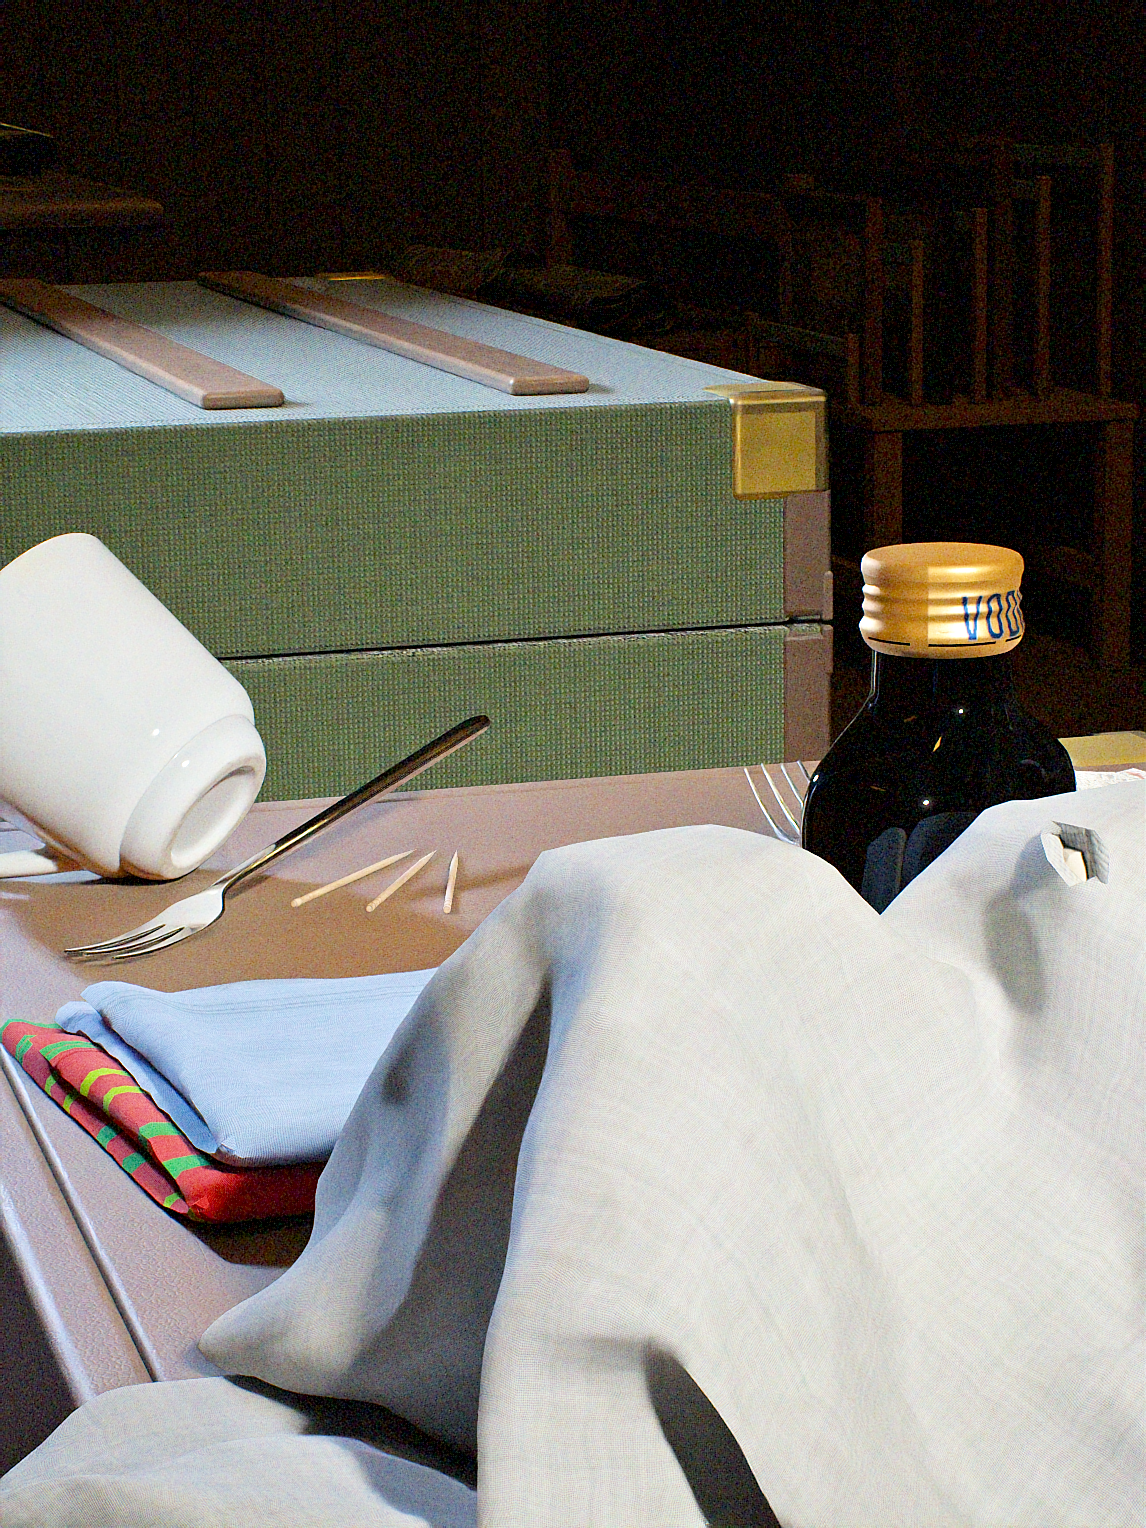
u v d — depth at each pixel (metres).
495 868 1.046
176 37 7.216
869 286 4.755
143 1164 0.768
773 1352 0.541
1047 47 5.029
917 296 4.742
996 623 0.687
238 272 2.232
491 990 0.611
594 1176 0.547
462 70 7.393
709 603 1.531
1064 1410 0.575
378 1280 0.618
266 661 1.484
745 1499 0.544
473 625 1.504
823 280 4.945
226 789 1.030
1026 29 5.094
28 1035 0.858
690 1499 0.540
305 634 1.484
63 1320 0.685
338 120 7.345
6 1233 0.740
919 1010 0.601
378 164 7.381
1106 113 4.858
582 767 1.529
